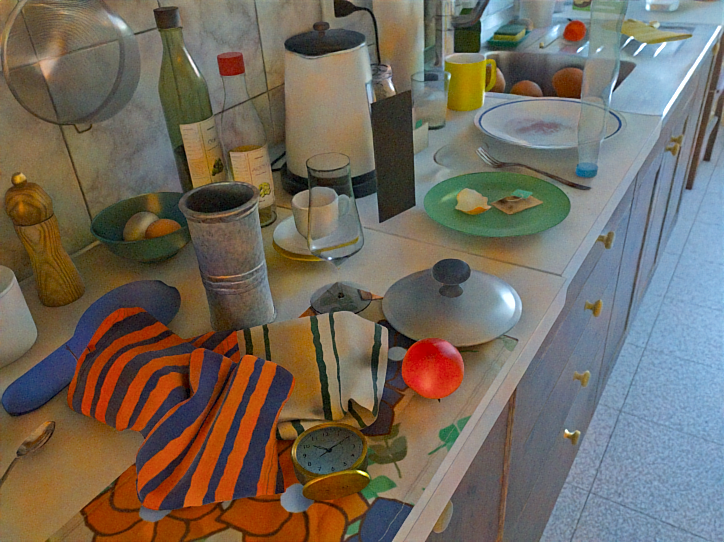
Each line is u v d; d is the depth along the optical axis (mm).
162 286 751
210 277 648
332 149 918
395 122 835
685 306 2139
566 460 1380
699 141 2731
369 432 556
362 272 779
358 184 953
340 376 587
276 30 1095
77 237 859
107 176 876
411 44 1250
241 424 545
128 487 522
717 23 1726
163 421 529
